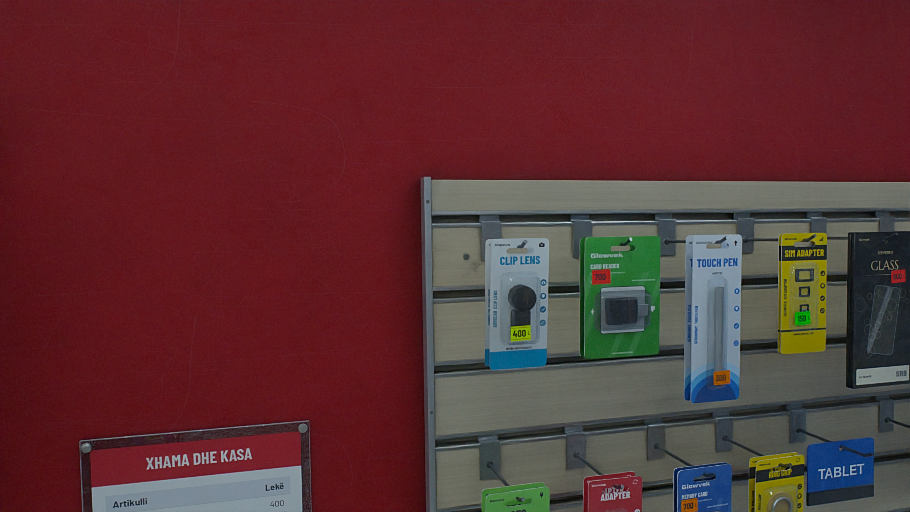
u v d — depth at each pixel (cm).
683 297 78.1
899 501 88.1
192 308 65.7
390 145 70.2
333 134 68.6
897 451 87.6
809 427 83.7
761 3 81.5
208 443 66.2
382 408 71.1
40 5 61.1
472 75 72.2
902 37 87.4
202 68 65.0
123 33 63.0
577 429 75.8
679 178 79.5
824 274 71.3
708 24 79.6
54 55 61.6
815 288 71.1
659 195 76.7
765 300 81.1
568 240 73.9
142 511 64.9
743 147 81.7
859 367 73.1
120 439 64.5
